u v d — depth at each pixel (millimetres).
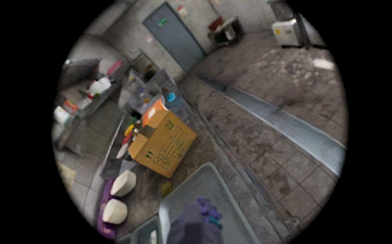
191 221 96
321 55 1393
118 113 1446
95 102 760
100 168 795
